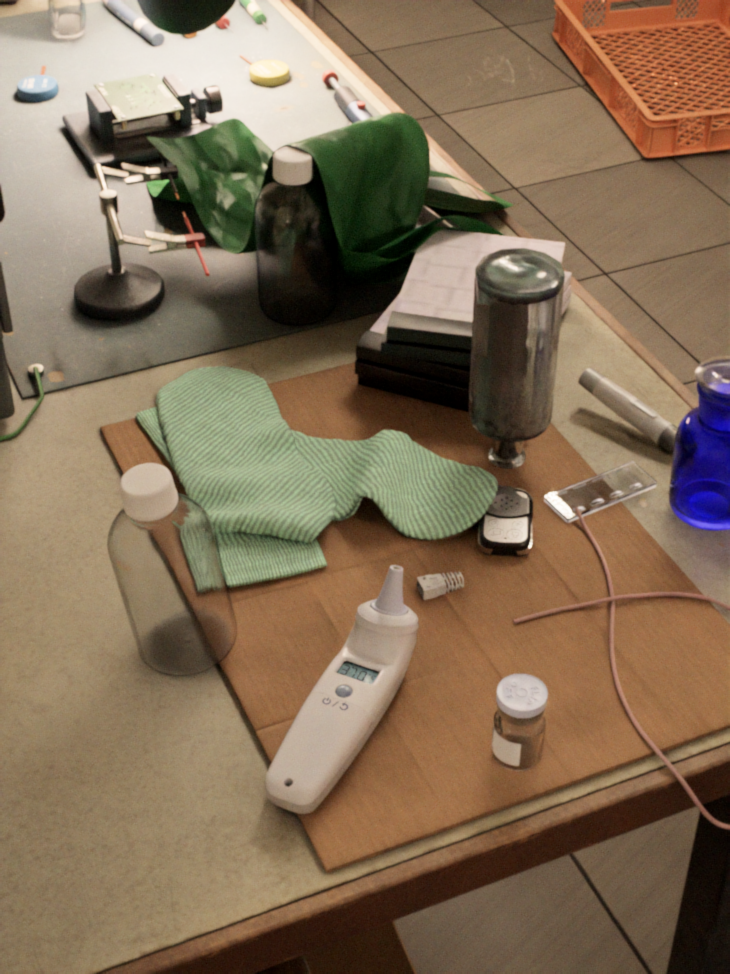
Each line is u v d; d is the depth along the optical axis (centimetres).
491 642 95.0
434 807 85.3
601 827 87.0
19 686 92.9
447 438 110.7
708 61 341.3
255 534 102.0
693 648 94.6
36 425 112.6
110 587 99.5
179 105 142.5
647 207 293.3
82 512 105.1
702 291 270.8
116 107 142.3
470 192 138.8
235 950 79.6
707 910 110.8
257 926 79.9
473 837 84.2
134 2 171.3
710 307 266.9
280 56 160.4
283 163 114.7
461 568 100.2
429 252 120.6
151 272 125.6
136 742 89.5
